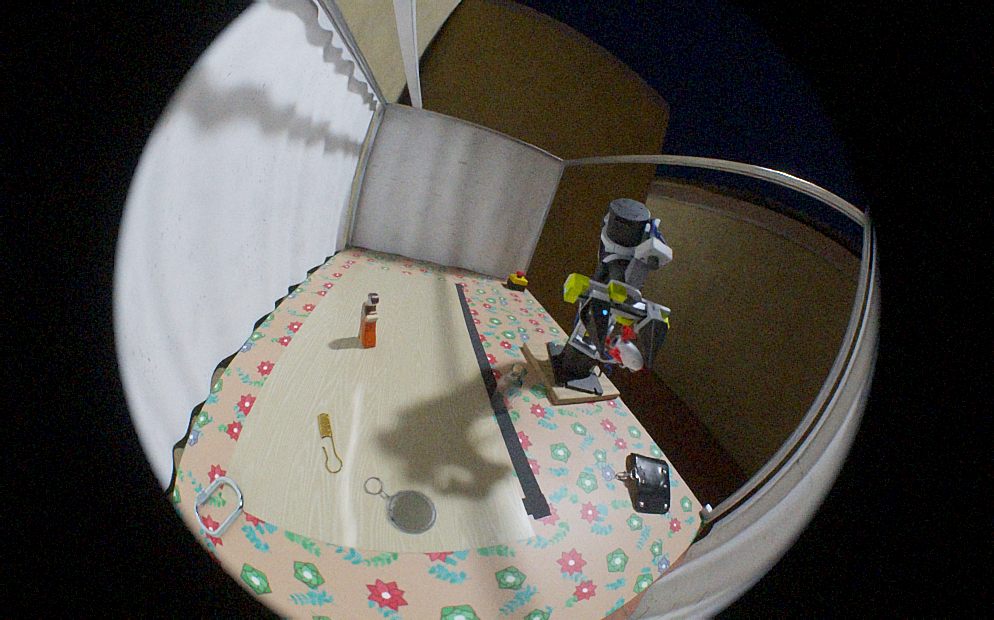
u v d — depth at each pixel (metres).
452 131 0.828
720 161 0.303
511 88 1.158
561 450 0.348
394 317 0.559
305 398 0.262
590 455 0.347
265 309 0.356
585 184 1.599
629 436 0.409
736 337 1.691
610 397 0.518
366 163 0.764
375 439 0.264
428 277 0.878
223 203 0.157
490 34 0.905
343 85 0.344
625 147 1.517
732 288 1.817
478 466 0.283
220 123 0.080
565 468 0.312
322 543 0.101
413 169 0.865
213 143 0.087
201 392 0.125
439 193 0.942
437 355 0.488
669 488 0.261
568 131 1.381
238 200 0.191
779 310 1.192
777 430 0.855
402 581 0.101
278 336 0.333
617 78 1.201
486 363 0.522
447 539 0.170
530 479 0.282
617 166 1.583
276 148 0.243
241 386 0.202
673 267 2.684
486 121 1.243
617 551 0.167
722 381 1.741
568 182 1.563
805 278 0.861
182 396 0.083
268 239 0.319
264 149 0.213
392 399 0.341
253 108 0.125
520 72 1.105
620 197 1.716
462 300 0.789
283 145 0.256
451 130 0.824
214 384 0.180
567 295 0.278
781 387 0.992
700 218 2.273
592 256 1.901
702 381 1.994
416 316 0.600
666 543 0.161
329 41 0.176
